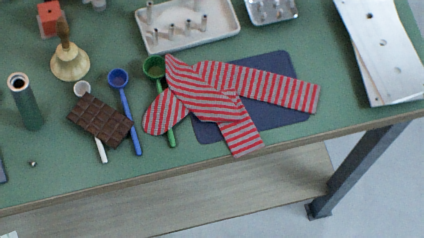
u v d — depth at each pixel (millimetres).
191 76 1332
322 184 1940
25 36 1368
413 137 2219
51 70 1345
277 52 1357
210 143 1305
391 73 1318
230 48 1362
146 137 1308
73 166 1291
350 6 1359
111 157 1296
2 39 1366
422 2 2360
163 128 1299
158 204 1922
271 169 1952
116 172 1288
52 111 1323
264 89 1330
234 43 1365
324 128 1314
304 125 1316
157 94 1333
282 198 1928
